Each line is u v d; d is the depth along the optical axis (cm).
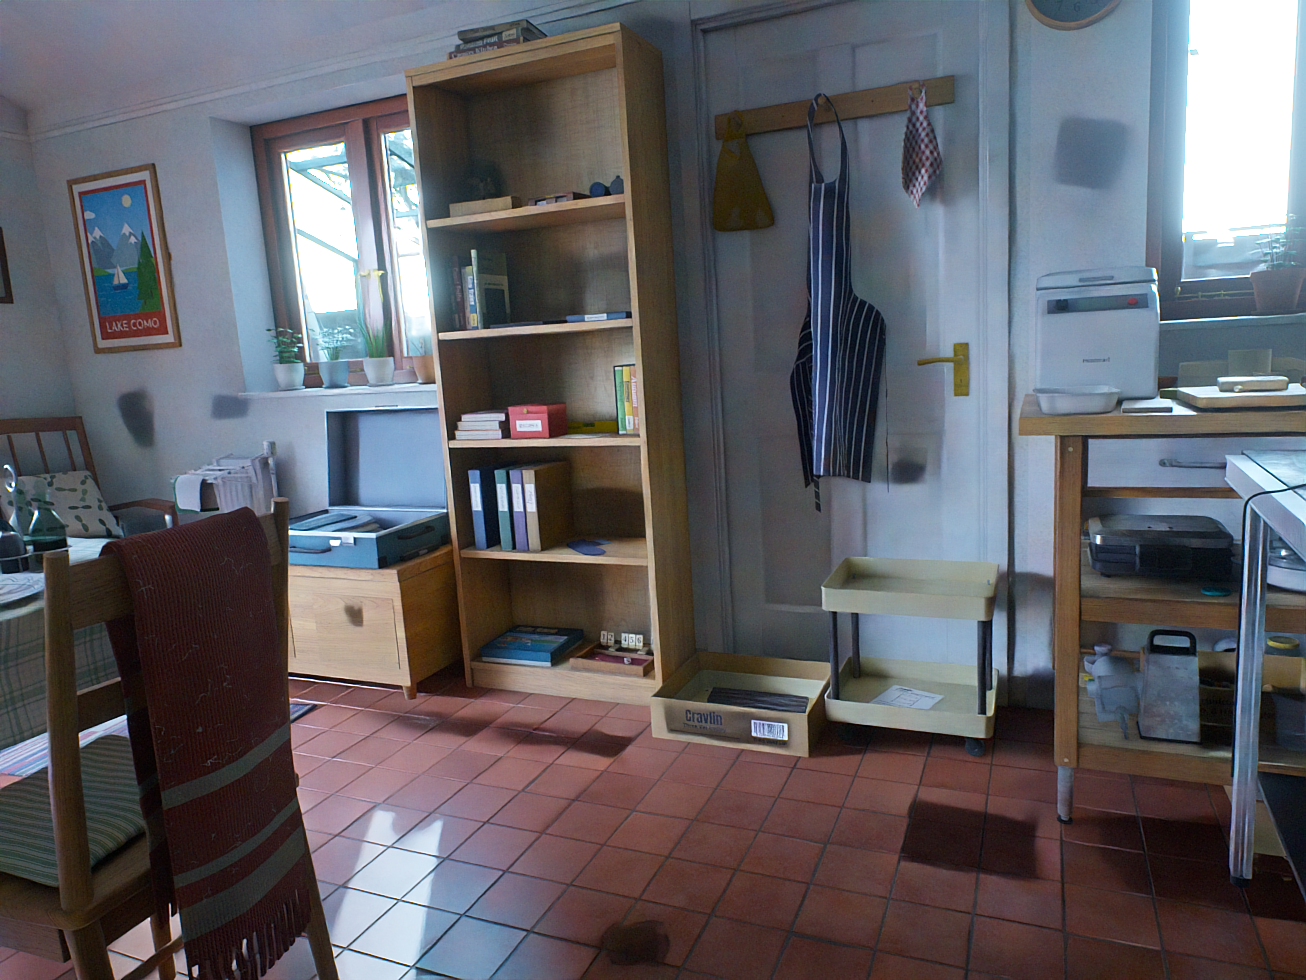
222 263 346.5
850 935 163.1
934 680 256.7
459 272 279.6
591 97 273.2
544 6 274.1
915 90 237.3
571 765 236.5
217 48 323.7
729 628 288.8
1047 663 250.6
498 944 166.6
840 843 192.7
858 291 258.4
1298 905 163.7
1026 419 181.3
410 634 283.7
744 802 212.2
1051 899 169.7
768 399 274.0
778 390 272.3
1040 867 179.9
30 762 257.5
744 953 160.1
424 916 176.3
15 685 128.0
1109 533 194.7
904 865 183.4
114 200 362.2
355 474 333.3
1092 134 224.2
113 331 375.8
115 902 111.8
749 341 273.4
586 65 265.3
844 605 228.5
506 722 266.7
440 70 261.3
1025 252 234.7
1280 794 159.3
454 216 272.6
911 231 249.6
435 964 162.2
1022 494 245.4
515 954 163.6
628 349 282.9
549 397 297.3
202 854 113.3
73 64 342.4
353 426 332.6
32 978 165.1
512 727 262.8
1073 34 222.1
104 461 394.0
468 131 292.0
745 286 270.7
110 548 107.3
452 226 272.4
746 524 283.9
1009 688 255.7
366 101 330.2
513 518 284.3
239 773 117.5
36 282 380.2
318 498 347.9
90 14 311.9
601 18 269.3
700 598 289.9
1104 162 224.2
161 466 380.1
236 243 348.6
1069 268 231.4
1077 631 185.6
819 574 277.6
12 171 371.0
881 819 201.1
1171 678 187.7
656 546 262.3
